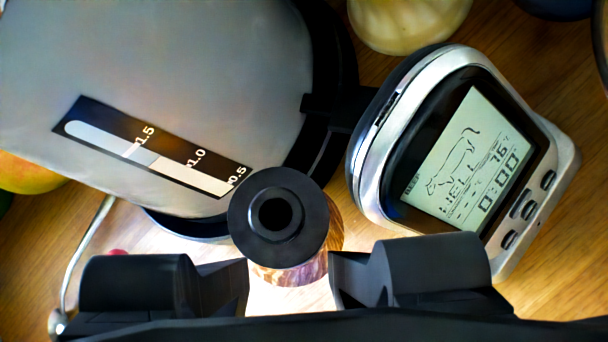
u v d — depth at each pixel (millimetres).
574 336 71
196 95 274
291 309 352
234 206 156
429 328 70
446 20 326
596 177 276
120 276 111
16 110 226
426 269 111
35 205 507
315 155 338
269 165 328
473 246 114
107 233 448
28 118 233
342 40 349
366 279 132
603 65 213
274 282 200
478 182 230
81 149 261
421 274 111
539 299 280
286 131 323
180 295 113
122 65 241
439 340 70
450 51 182
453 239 116
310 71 333
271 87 307
